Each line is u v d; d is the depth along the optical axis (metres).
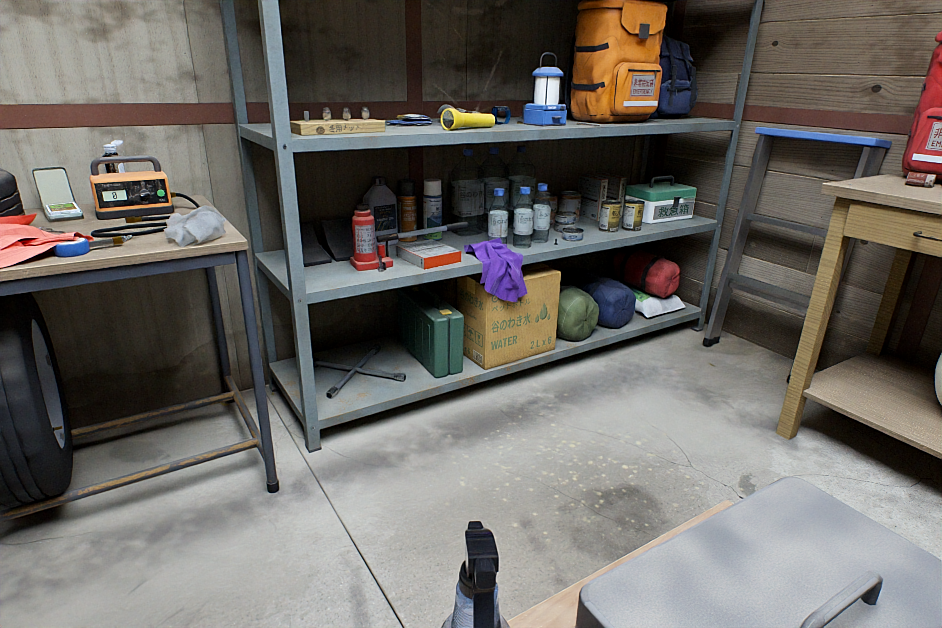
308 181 1.948
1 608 1.232
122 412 1.875
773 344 2.448
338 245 1.902
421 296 2.098
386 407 1.847
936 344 1.954
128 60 1.581
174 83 1.654
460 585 0.511
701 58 2.483
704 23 2.441
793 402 1.826
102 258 1.178
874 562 0.644
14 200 1.265
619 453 1.781
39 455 1.250
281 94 1.375
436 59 2.045
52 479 1.308
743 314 2.540
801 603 0.592
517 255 1.924
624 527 1.491
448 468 1.696
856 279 2.129
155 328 1.844
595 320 2.280
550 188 2.512
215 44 1.676
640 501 1.583
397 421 1.916
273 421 1.900
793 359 2.386
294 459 1.719
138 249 1.238
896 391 1.809
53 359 1.591
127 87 1.599
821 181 2.166
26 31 1.452
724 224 2.540
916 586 0.615
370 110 1.978
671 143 2.693
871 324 2.113
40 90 1.503
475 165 2.273
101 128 1.599
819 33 2.077
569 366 2.300
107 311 1.756
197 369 1.958
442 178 2.215
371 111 1.981
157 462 1.692
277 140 1.405
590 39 1.973
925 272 1.939
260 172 1.857
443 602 1.269
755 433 1.896
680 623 0.567
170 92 1.656
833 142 2.060
